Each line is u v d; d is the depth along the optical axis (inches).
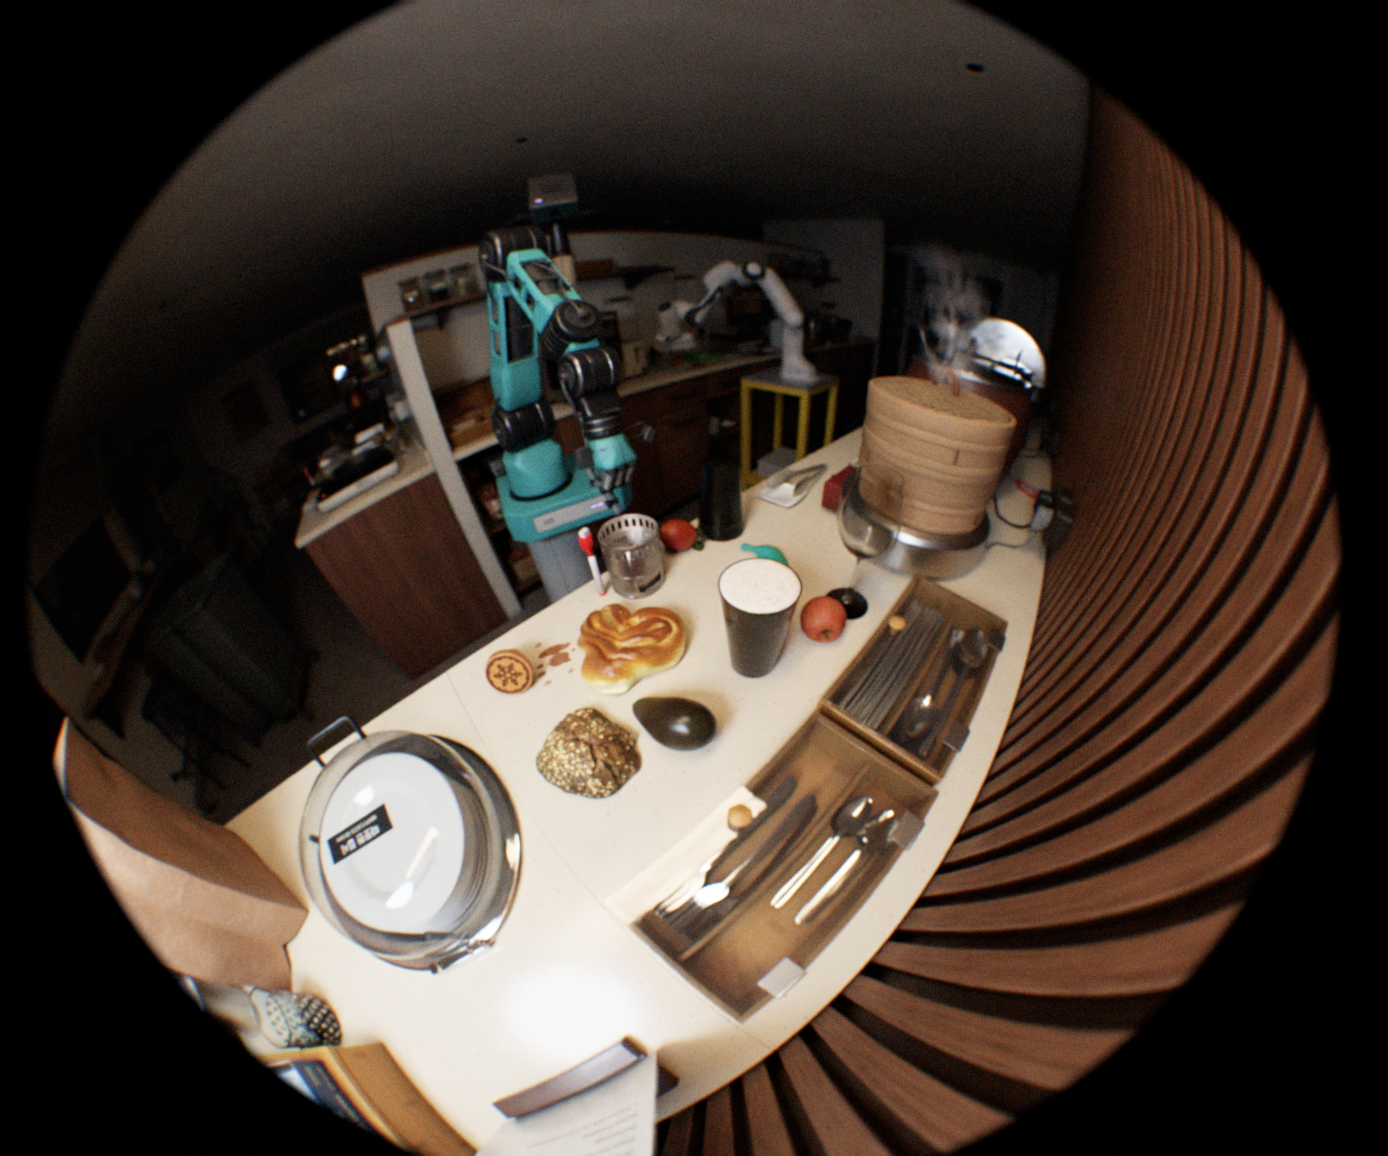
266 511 104.90
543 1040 6.15
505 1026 6.40
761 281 59.65
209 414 73.85
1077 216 25.37
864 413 143.27
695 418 79.15
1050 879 4.64
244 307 38.13
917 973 5.52
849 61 11.66
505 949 9.27
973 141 20.53
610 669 18.30
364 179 22.93
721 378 80.29
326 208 24.62
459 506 53.99
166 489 50.68
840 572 24.48
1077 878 3.78
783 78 17.97
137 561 33.07
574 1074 4.74
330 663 63.34
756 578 16.14
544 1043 6.04
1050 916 3.30
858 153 38.56
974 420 16.19
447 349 58.90
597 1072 4.94
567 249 24.71
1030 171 20.91
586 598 24.44
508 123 24.05
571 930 10.24
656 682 19.35
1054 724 9.57
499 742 16.92
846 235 100.14
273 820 11.26
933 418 17.12
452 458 49.65
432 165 28.64
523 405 28.70
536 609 72.82
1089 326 23.02
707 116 30.33
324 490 42.93
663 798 14.71
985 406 17.59
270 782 39.74
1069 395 33.57
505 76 13.02
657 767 15.84
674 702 15.71
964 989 3.79
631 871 12.27
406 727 17.36
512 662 18.43
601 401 20.24
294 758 44.88
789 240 116.45
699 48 12.76
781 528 28.63
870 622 21.06
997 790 11.01
